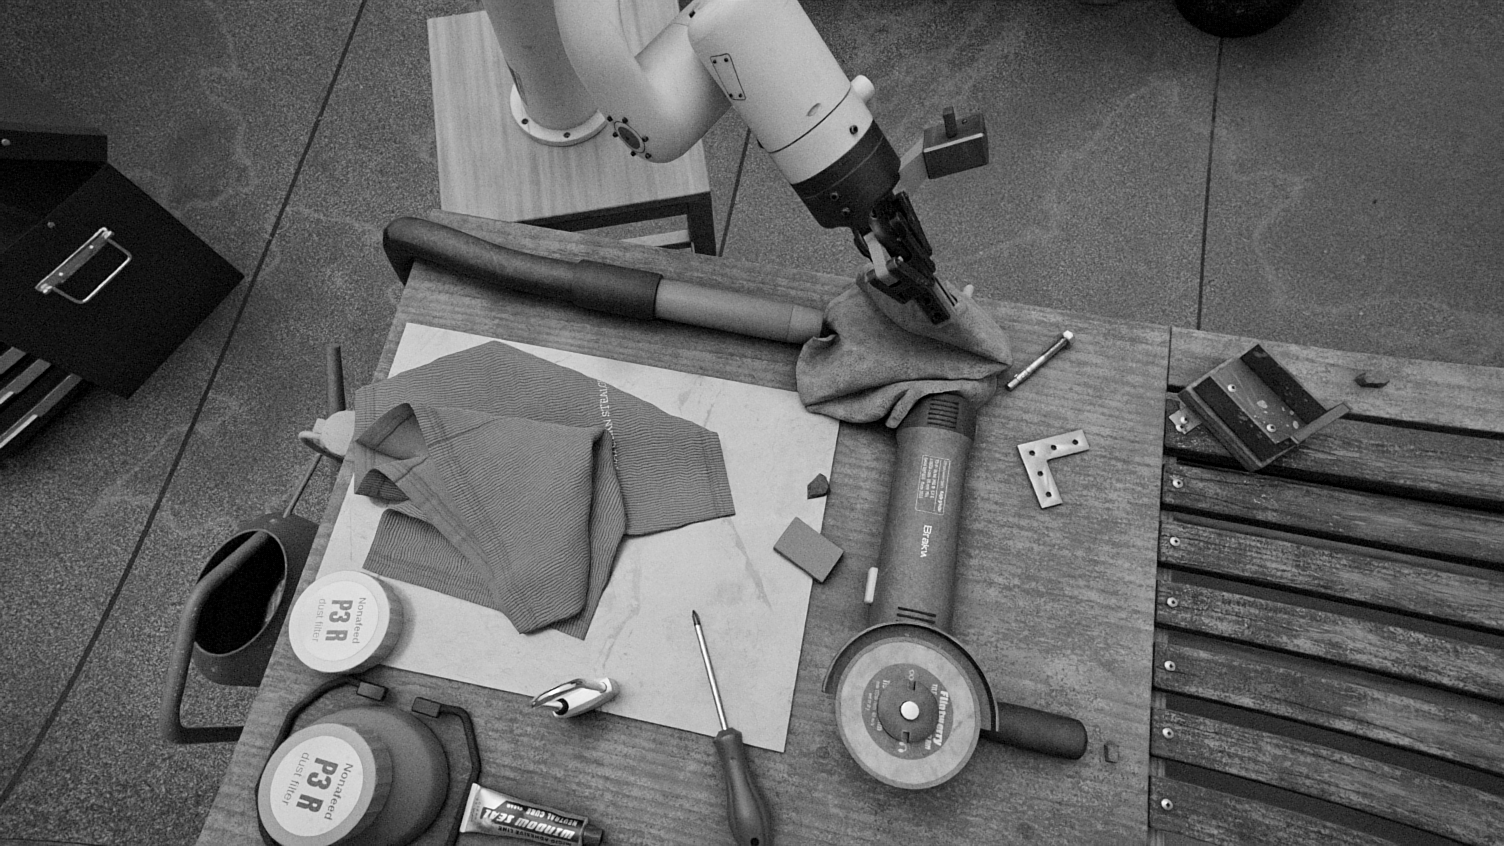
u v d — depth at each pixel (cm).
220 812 74.3
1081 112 185.3
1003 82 188.7
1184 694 74.1
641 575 78.2
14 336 150.9
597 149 104.9
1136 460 79.8
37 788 153.5
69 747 155.2
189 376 175.8
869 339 80.0
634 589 77.9
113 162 192.3
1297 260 172.5
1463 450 159.7
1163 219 176.5
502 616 77.7
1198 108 184.0
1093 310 171.2
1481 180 175.4
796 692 74.9
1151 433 80.6
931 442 74.8
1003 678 74.5
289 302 180.3
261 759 75.4
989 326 79.0
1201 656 74.3
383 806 68.3
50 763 154.6
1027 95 187.3
